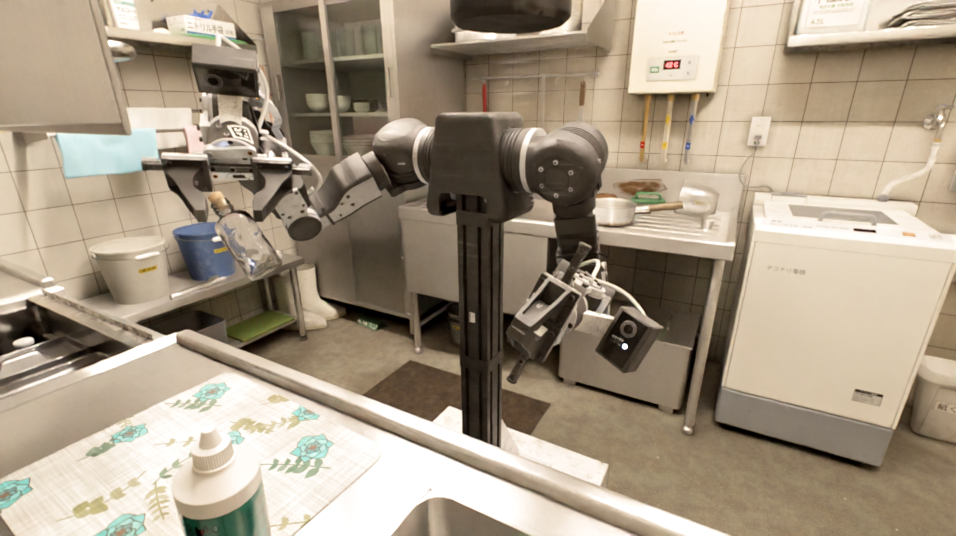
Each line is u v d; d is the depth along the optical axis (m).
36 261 1.791
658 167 2.221
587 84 2.267
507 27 0.238
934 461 1.691
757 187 2.027
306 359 2.426
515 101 2.476
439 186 0.732
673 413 1.971
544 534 0.507
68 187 1.840
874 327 1.501
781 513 1.479
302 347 2.551
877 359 1.524
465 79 2.581
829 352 1.588
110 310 1.830
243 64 0.523
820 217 1.570
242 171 0.537
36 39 0.693
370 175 0.767
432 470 0.599
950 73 1.644
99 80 0.768
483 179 0.687
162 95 2.080
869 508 1.495
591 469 1.029
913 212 1.726
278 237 2.744
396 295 2.566
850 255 1.474
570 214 0.686
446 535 0.578
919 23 1.492
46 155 1.766
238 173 0.548
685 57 1.879
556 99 2.364
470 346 0.841
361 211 2.502
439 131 0.701
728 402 1.815
